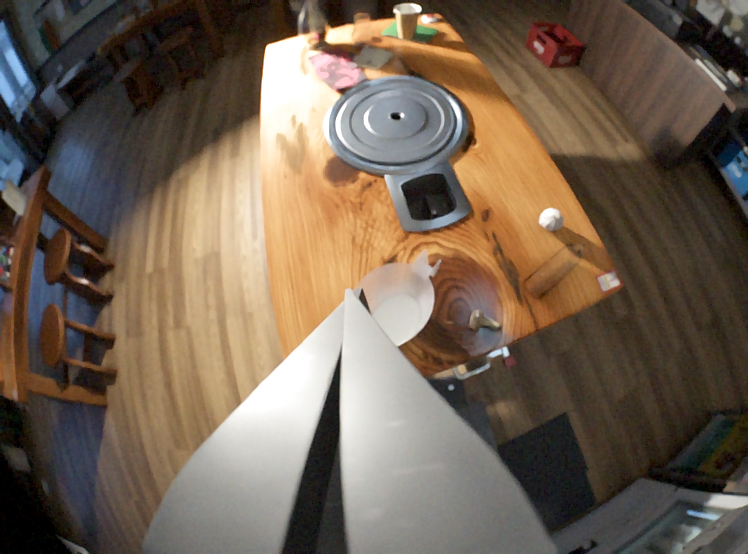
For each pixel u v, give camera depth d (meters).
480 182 0.706
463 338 0.535
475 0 2.802
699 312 1.288
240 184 1.490
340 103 0.801
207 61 2.103
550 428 1.023
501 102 0.853
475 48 2.252
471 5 2.717
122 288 1.103
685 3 1.196
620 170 1.732
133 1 1.685
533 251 0.630
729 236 1.563
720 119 1.378
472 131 0.784
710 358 1.149
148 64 1.908
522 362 1.167
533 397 1.093
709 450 0.736
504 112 0.832
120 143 1.604
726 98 1.129
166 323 1.075
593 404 1.072
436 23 1.079
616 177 1.699
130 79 1.586
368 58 0.914
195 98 1.844
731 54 1.756
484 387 1.111
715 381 1.078
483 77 0.909
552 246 0.638
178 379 0.958
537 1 3.002
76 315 0.933
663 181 1.732
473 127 0.792
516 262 0.615
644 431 0.988
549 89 2.060
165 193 1.422
